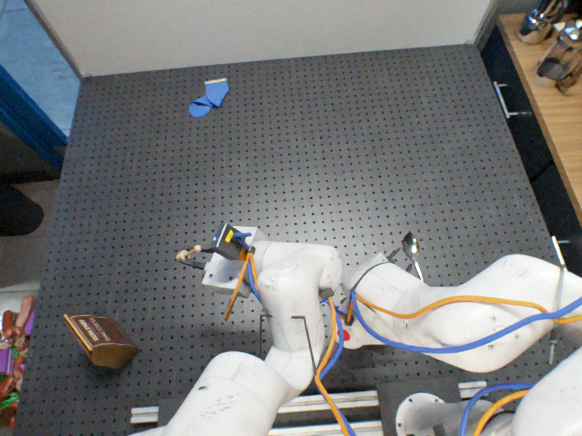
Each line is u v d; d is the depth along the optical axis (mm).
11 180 2170
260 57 1275
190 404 328
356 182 1079
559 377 305
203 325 948
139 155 1151
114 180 1119
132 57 1236
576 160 1084
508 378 859
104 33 1146
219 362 367
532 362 867
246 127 1175
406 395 819
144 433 559
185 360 904
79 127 1206
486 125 1140
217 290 630
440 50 1271
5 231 2083
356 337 656
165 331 934
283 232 1027
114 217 1069
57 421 861
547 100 1175
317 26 1179
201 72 1277
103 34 1149
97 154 1160
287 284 459
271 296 466
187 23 1137
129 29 1140
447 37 1249
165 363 903
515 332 351
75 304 971
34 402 886
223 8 1101
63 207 1089
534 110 1189
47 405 875
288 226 1034
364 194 1075
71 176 1131
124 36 1161
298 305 469
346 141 1138
